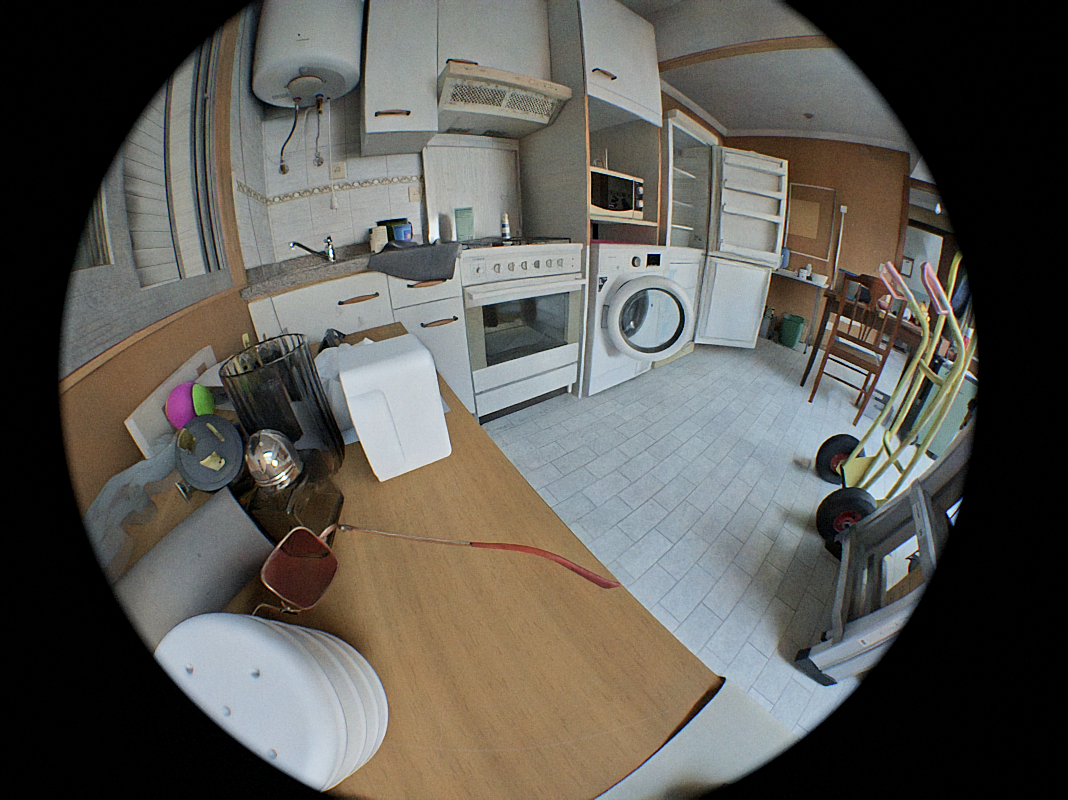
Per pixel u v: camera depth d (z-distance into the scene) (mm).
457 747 54
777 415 1368
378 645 91
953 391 259
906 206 929
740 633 494
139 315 206
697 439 1280
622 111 1168
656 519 921
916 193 1126
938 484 240
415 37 662
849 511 561
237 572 87
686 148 1540
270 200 920
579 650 92
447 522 159
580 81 901
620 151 1459
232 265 561
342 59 550
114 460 129
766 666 378
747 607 556
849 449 761
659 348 1441
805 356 2106
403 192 1252
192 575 65
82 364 96
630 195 1386
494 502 173
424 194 1310
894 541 346
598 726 61
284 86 550
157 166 268
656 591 683
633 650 89
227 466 120
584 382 1647
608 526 922
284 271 1082
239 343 593
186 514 127
